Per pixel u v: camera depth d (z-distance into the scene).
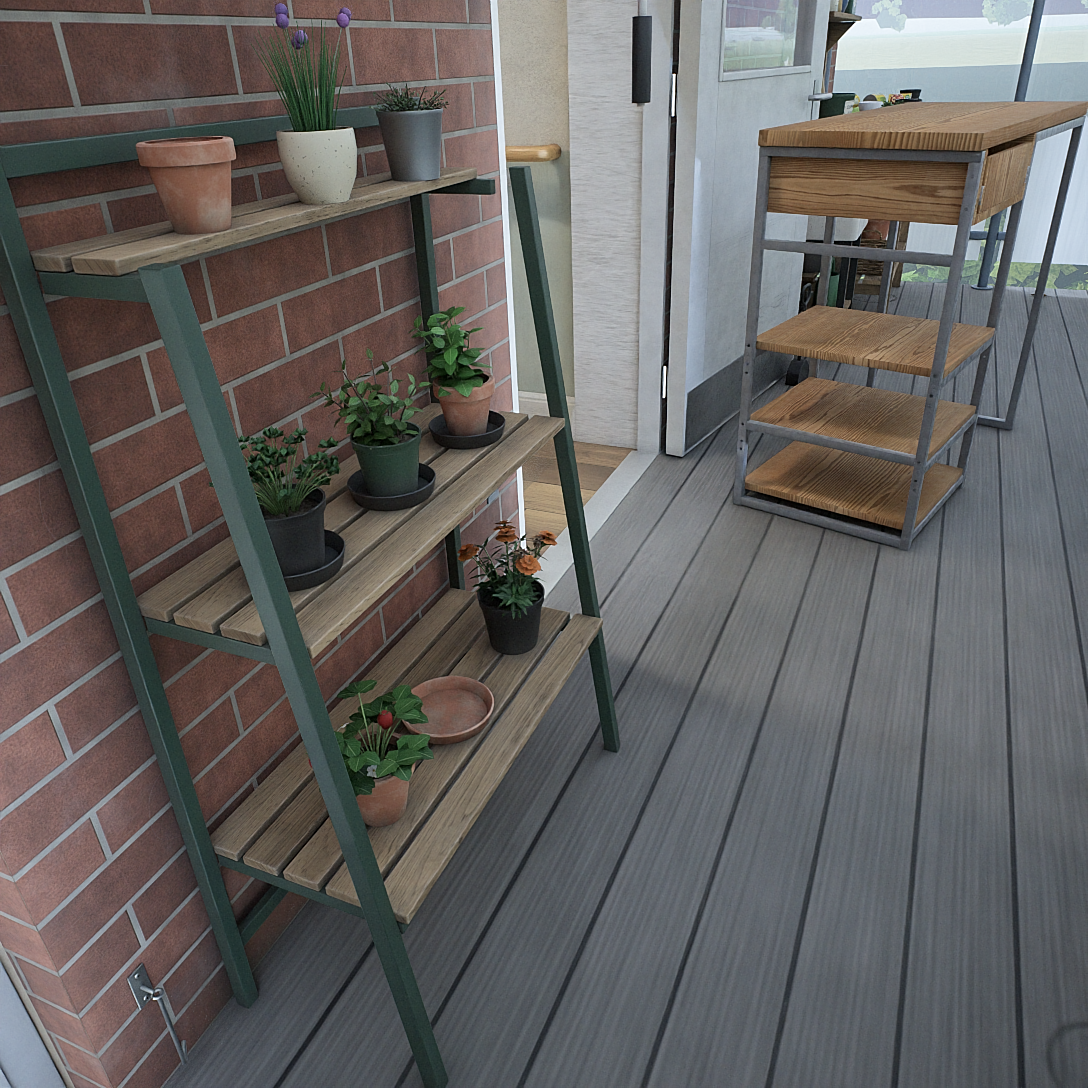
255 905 1.241
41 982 0.991
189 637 0.926
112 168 0.857
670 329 2.676
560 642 1.468
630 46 2.385
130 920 1.045
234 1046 1.191
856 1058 1.146
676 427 2.811
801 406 2.510
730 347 2.964
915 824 1.485
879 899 1.357
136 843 1.033
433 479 1.135
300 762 1.238
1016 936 1.292
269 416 1.123
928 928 1.310
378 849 1.095
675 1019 1.201
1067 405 3.137
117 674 0.965
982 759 1.612
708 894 1.377
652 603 2.111
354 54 1.160
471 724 1.286
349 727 1.119
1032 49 4.109
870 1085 1.115
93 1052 1.030
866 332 2.360
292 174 0.952
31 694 0.870
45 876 0.922
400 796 1.111
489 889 1.401
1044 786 1.549
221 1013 1.234
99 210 0.851
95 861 0.980
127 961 1.051
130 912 1.042
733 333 2.956
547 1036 1.187
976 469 2.699
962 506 2.489
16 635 0.844
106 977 1.024
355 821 0.936
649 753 1.659
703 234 2.576
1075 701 1.743
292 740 1.284
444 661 1.433
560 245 2.825
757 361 3.213
